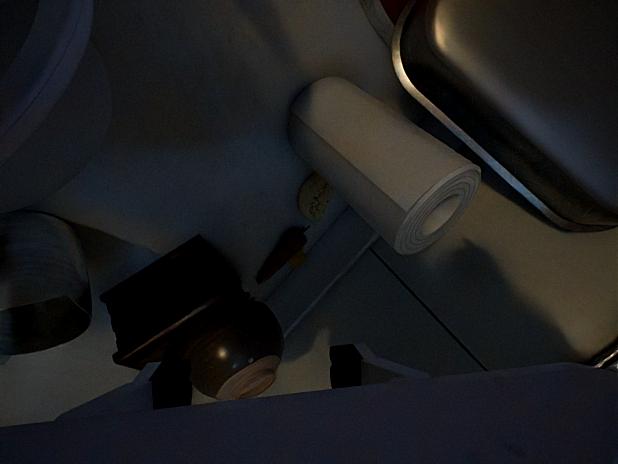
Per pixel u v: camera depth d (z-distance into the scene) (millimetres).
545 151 303
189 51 263
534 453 57
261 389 382
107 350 452
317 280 556
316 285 555
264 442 61
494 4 282
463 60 295
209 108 304
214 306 354
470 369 417
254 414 69
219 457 57
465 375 85
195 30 255
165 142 302
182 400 110
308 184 442
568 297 376
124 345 342
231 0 256
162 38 247
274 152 384
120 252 355
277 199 442
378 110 307
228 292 353
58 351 401
